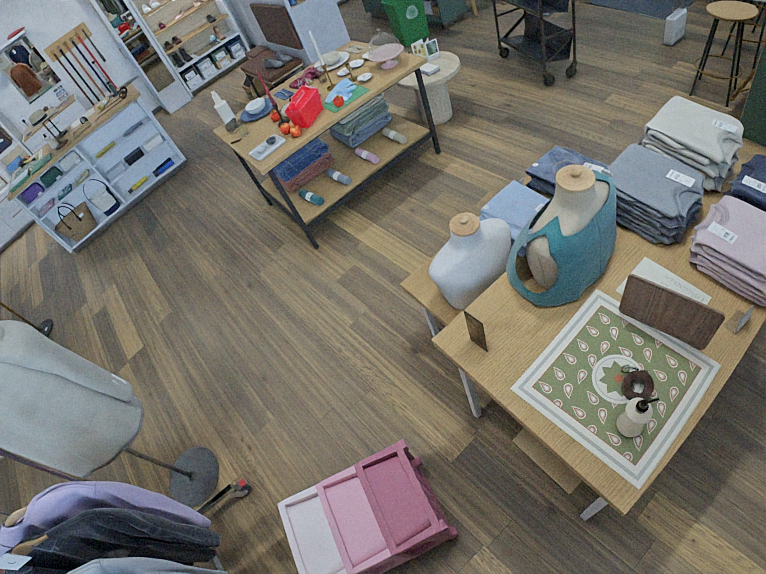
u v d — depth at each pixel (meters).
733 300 1.110
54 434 1.349
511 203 1.808
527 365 1.221
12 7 3.844
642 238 1.337
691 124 1.317
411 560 1.644
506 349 1.271
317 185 2.952
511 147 2.921
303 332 2.522
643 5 3.664
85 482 1.064
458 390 2.030
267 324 2.644
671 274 1.229
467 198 2.755
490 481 1.742
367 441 2.017
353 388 2.208
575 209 1.103
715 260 1.114
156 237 3.653
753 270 1.019
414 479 1.482
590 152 2.670
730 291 1.128
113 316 3.200
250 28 5.512
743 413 1.522
